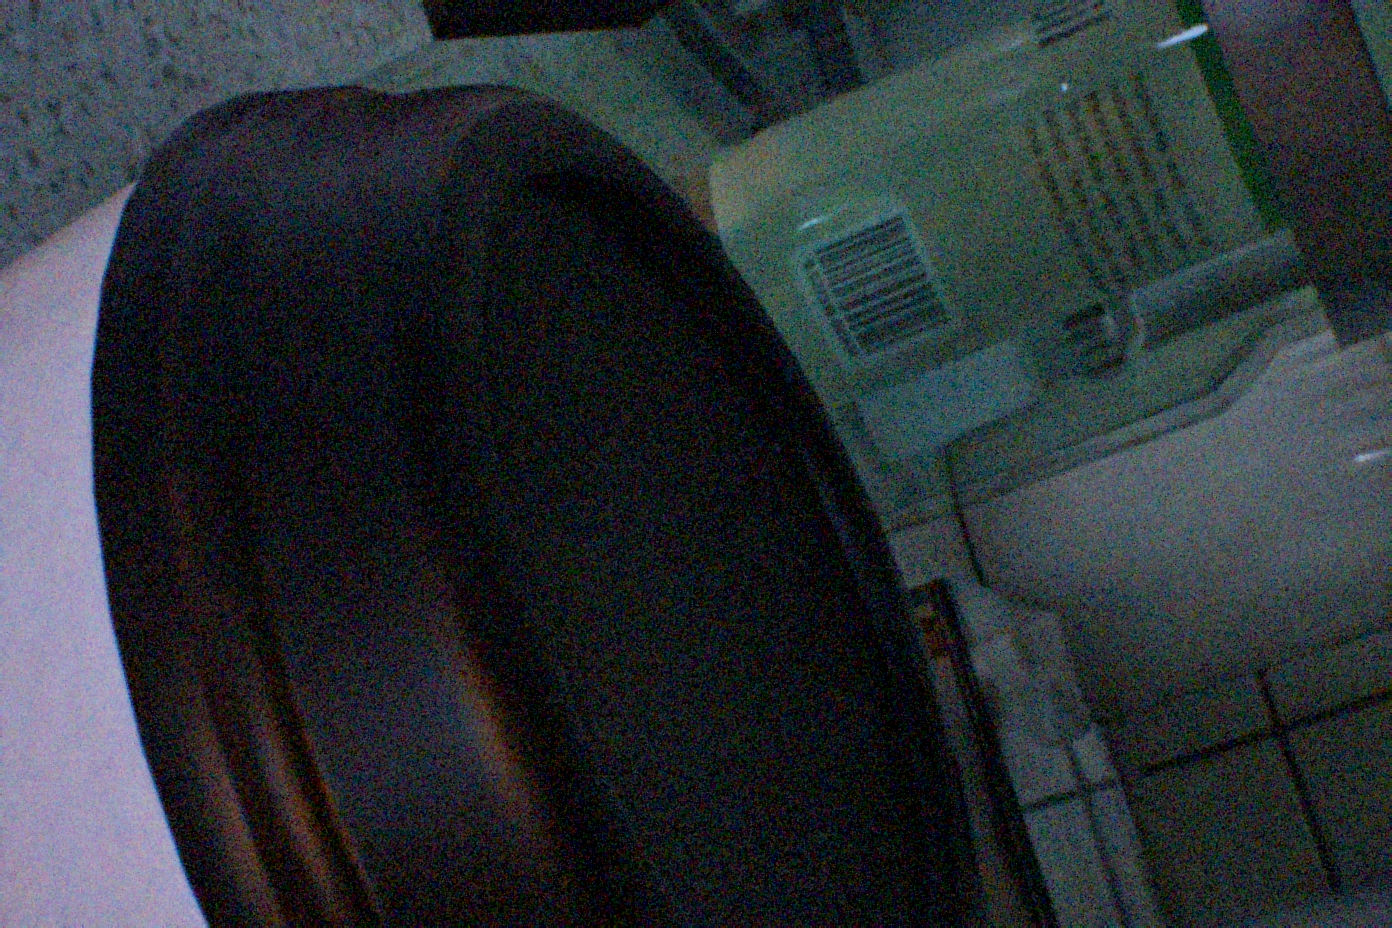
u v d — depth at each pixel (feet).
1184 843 2.584
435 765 0.256
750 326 0.405
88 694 0.264
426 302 0.278
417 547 0.260
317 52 1.146
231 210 0.292
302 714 0.257
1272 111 0.723
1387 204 0.739
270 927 0.254
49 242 0.331
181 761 0.254
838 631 0.397
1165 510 2.182
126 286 0.282
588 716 0.288
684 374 0.378
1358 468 2.118
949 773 0.400
